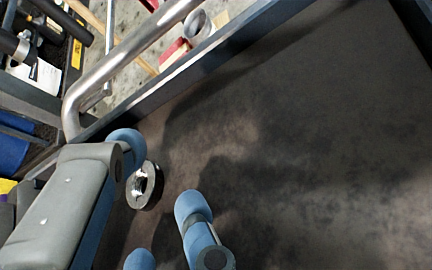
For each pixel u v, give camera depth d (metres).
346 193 0.144
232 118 0.201
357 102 0.155
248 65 0.208
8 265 0.060
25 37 0.352
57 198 0.077
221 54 0.218
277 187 0.166
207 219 0.168
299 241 0.150
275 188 0.167
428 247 0.119
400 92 0.144
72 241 0.068
